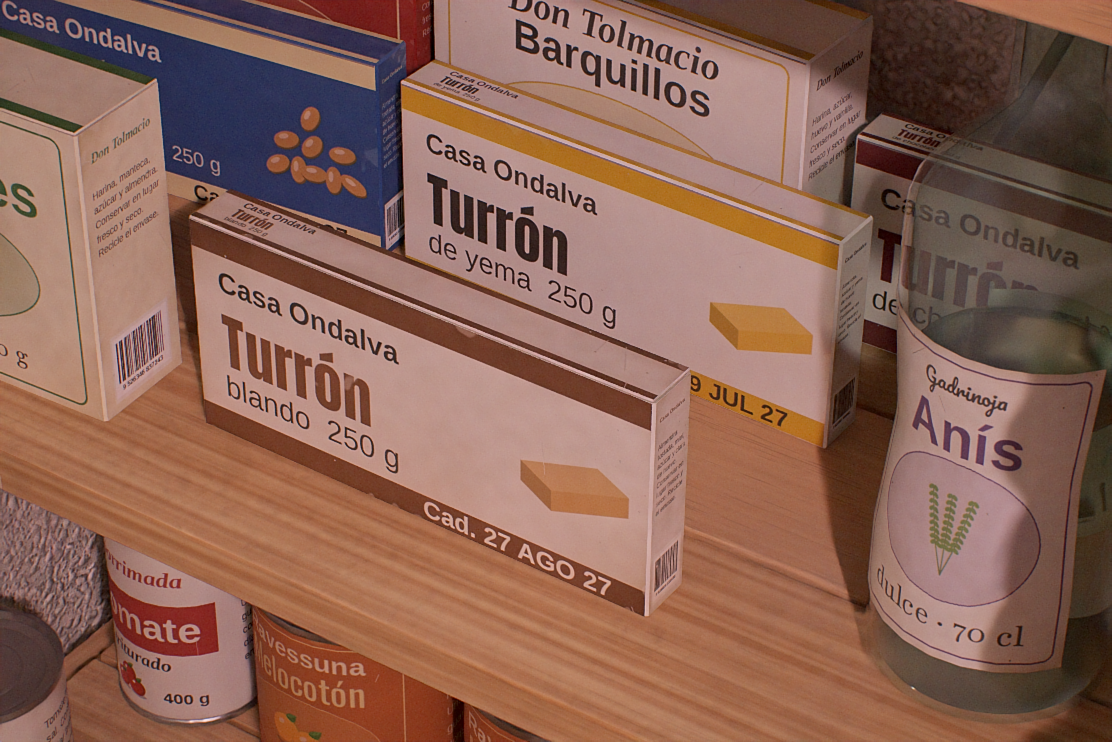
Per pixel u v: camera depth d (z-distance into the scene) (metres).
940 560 0.821
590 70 1.022
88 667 1.351
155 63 1.073
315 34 1.037
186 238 1.082
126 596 1.282
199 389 0.998
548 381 0.867
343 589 0.905
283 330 0.931
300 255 0.910
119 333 0.970
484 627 0.890
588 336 0.873
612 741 0.856
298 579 0.909
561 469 0.884
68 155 0.918
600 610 0.898
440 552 0.922
